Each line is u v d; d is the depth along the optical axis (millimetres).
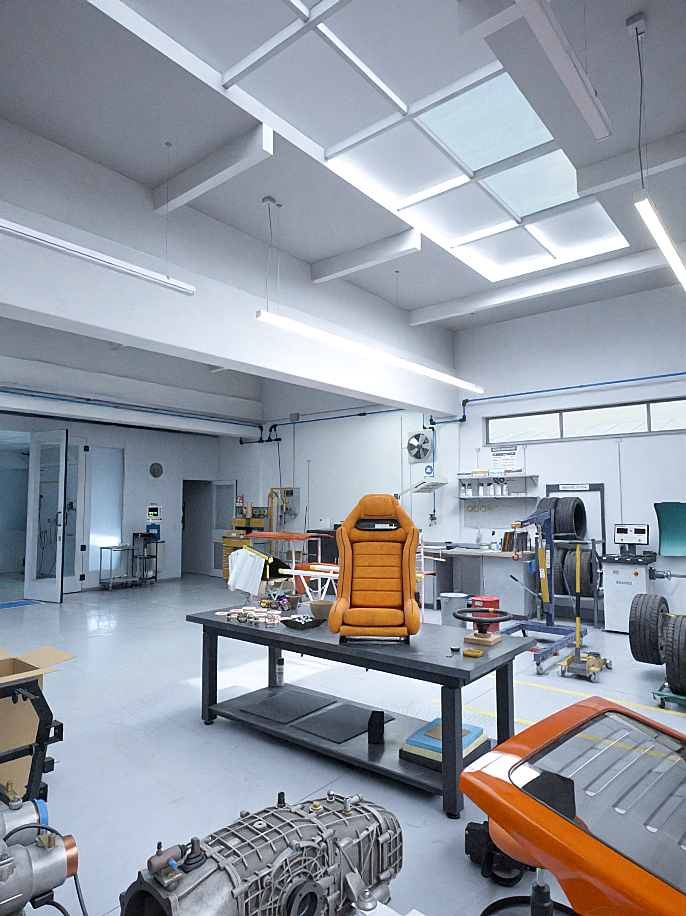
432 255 6518
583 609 7896
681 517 7151
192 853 1418
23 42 3500
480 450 9001
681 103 4053
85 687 4992
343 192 5195
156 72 3746
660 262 6312
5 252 4067
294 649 3640
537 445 8432
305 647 3582
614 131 4356
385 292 7651
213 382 11321
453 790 2882
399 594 3671
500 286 7454
